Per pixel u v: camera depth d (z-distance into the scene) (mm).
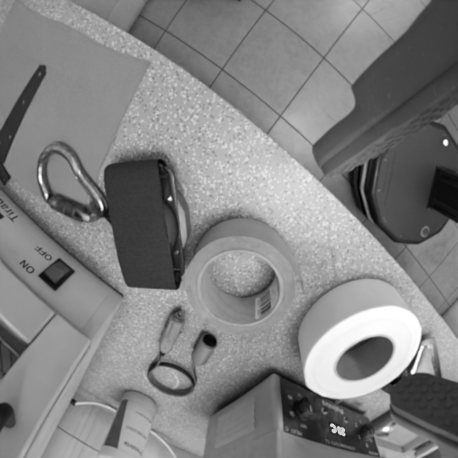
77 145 239
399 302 232
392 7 769
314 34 881
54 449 311
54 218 276
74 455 329
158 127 229
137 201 214
